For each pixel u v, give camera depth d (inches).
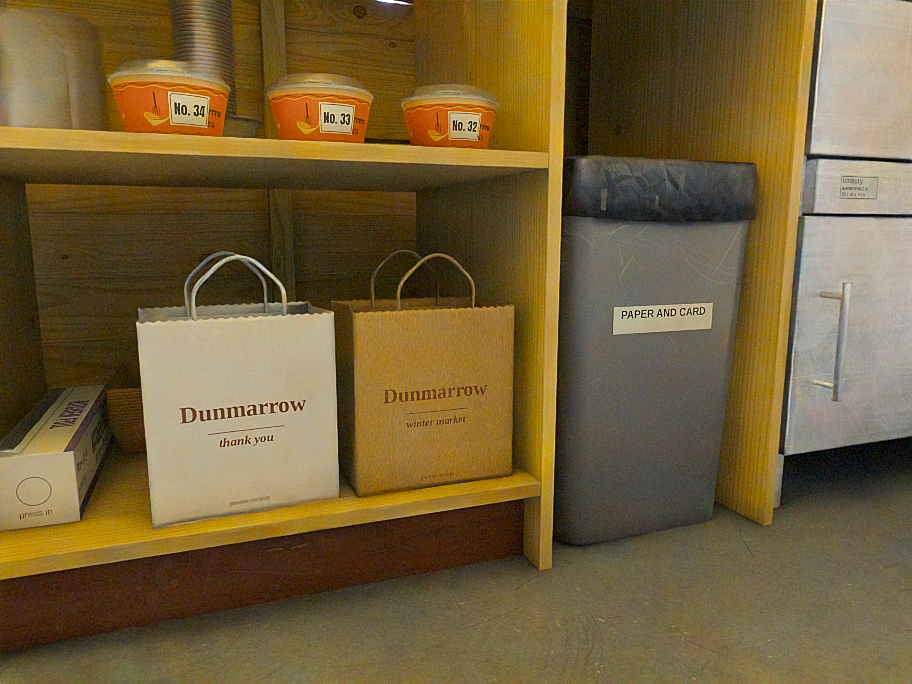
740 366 39.37
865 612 29.74
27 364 38.36
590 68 56.72
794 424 38.09
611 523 36.37
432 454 31.80
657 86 44.95
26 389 37.84
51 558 25.32
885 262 38.63
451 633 28.15
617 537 36.75
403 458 31.28
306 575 30.93
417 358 30.77
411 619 29.16
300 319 28.67
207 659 26.43
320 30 48.60
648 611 29.80
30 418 31.86
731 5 38.41
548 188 30.28
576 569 33.48
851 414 39.62
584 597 30.93
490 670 25.79
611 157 32.05
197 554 29.00
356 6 49.22
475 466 32.65
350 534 31.39
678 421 36.67
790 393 37.63
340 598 30.82
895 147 37.48
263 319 28.01
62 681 25.13
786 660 26.41
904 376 40.75
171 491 27.58
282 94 27.57
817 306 37.28
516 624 28.80
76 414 33.09
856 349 38.91
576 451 34.83
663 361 35.51
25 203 40.09
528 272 32.63
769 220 36.73
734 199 34.96
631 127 47.90
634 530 37.05
